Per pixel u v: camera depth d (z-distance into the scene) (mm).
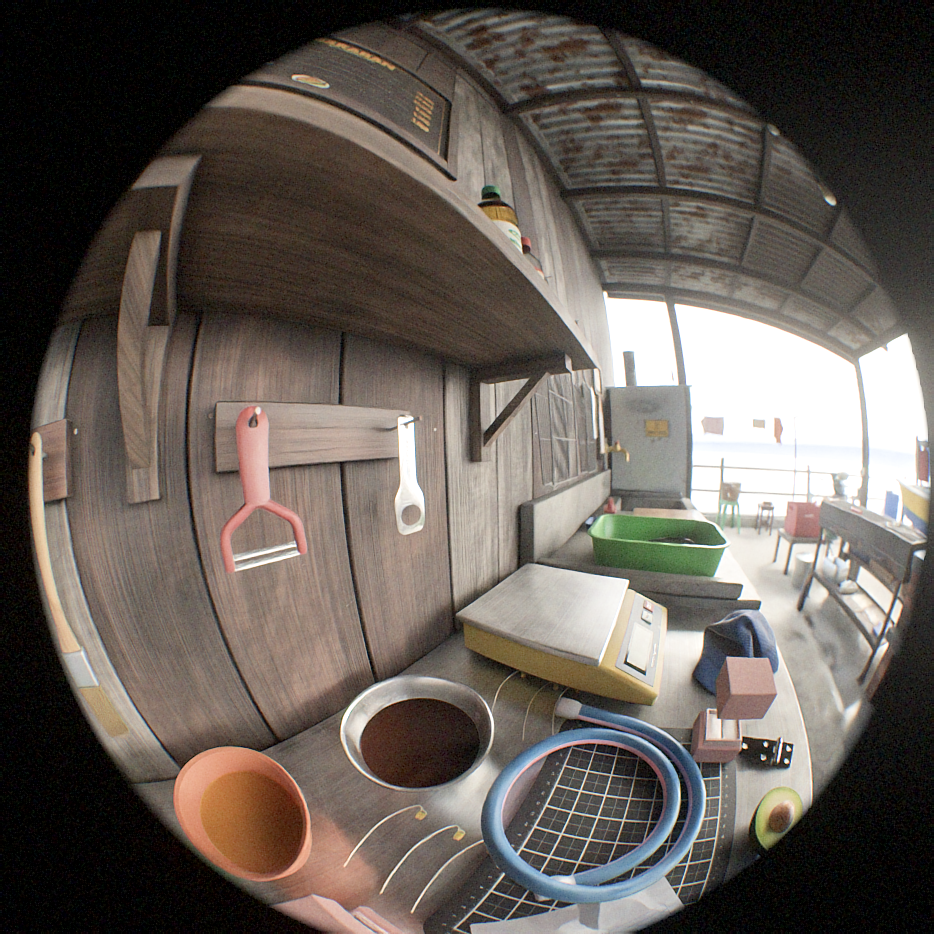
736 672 141
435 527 409
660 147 502
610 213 1308
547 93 403
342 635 275
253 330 179
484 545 524
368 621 307
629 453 1618
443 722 233
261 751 149
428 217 115
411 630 369
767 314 1245
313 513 253
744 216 625
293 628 225
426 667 356
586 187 1067
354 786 151
